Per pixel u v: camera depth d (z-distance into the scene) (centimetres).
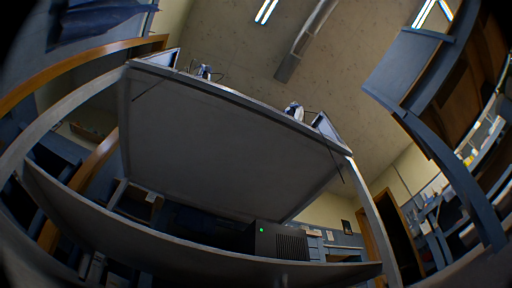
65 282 20.9
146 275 80.8
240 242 75.0
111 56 164.7
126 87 61.7
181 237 172.0
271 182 110.3
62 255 57.9
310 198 115.1
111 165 137.1
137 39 91.5
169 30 133.9
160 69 58.8
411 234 220.2
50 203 27.1
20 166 12.4
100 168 113.7
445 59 40.7
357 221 355.0
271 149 92.7
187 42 175.1
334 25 158.9
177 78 62.6
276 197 120.9
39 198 21.2
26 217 57.0
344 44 175.2
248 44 183.2
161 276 67.5
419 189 235.7
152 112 75.4
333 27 161.0
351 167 88.8
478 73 38.0
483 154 94.0
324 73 206.7
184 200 117.8
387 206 438.4
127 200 166.5
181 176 107.0
